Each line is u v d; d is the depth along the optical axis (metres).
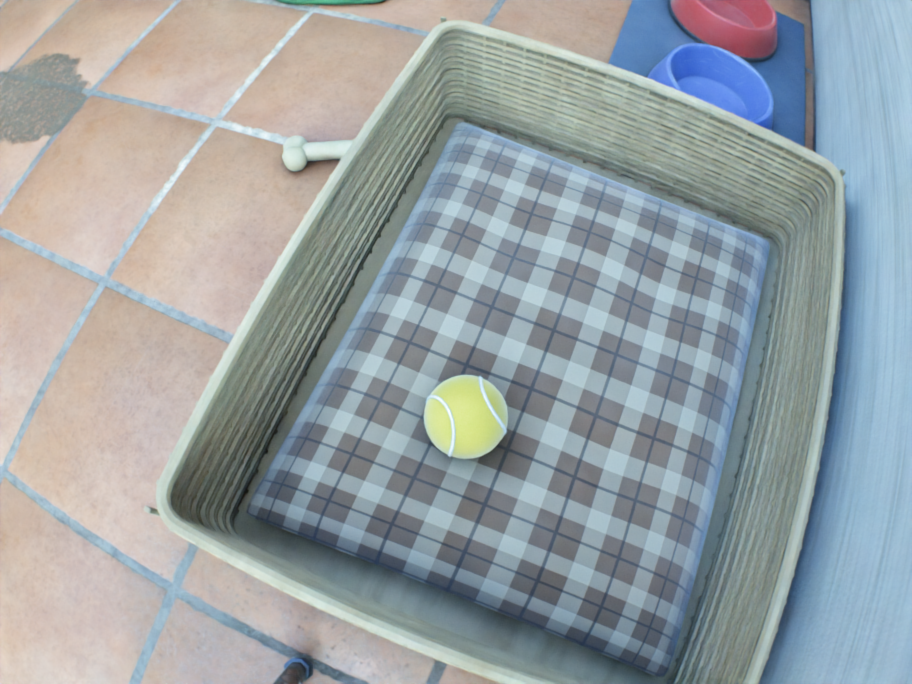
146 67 0.808
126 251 0.683
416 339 0.574
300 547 0.557
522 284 0.603
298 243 0.511
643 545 0.501
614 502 0.521
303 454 0.530
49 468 0.579
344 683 0.513
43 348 0.632
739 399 0.619
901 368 0.405
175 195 0.712
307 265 0.550
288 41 0.821
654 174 0.699
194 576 0.545
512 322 0.585
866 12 0.628
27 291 0.661
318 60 0.803
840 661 0.330
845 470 0.446
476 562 0.498
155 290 0.662
